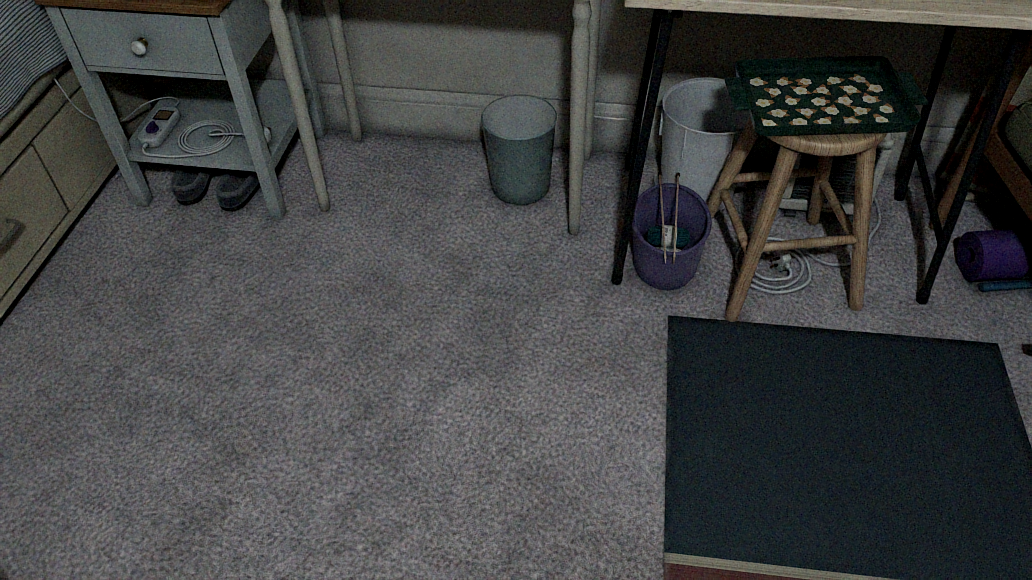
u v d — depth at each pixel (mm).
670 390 1717
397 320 1872
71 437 1686
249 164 2010
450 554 1495
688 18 1965
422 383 1752
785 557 1469
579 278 1942
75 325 1889
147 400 1743
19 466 1644
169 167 2265
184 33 1753
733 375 1738
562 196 2138
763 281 1919
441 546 1506
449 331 1846
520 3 2008
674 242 1821
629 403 1703
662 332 1826
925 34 1899
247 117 1890
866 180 1640
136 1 1702
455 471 1608
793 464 1593
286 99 2189
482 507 1555
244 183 2125
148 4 1697
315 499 1576
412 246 2030
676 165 1994
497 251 2010
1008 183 1760
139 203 2155
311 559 1496
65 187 2008
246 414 1712
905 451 1605
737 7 1364
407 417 1695
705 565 1464
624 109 2164
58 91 1951
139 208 2154
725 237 2020
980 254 1835
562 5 1994
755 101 1621
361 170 2232
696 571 1457
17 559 1512
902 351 1767
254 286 1955
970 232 1870
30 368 1809
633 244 1916
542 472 1601
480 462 1620
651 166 2209
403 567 1481
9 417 1724
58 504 1585
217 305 1918
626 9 1974
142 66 1834
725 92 2027
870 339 1792
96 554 1514
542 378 1752
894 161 2132
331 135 2341
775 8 1354
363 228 2079
